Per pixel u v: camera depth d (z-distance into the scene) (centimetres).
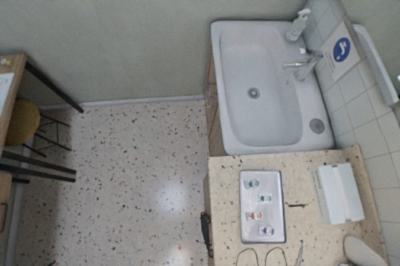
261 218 62.1
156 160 157.7
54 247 137.5
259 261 58.5
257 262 58.1
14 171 95.1
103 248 137.8
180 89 156.7
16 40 95.2
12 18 82.8
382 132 53.3
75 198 148.6
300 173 66.7
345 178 60.1
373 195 57.0
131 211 146.0
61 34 95.3
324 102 80.1
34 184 151.7
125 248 138.0
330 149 73.3
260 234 59.8
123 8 85.0
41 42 98.7
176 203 147.8
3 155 89.1
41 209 145.8
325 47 75.0
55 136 164.2
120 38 102.1
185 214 145.3
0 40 93.8
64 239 139.4
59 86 139.9
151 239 140.0
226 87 96.3
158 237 140.4
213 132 119.3
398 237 48.7
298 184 65.6
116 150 160.3
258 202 63.6
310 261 58.2
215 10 89.0
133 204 147.5
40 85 136.3
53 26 90.0
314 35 81.5
